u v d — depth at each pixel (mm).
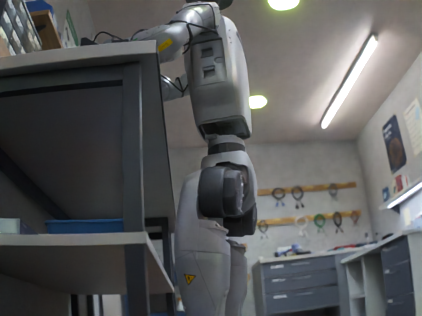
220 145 960
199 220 803
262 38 2896
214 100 963
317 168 4590
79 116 906
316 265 3704
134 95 710
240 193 848
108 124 955
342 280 3657
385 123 3919
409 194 3416
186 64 1020
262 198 4438
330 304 3840
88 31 2435
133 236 622
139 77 724
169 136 4293
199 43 1013
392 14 2647
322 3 2555
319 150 4670
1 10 760
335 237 4312
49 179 1259
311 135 4549
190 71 994
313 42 2966
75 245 612
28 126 922
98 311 2867
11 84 714
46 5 1162
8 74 718
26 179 1199
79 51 716
